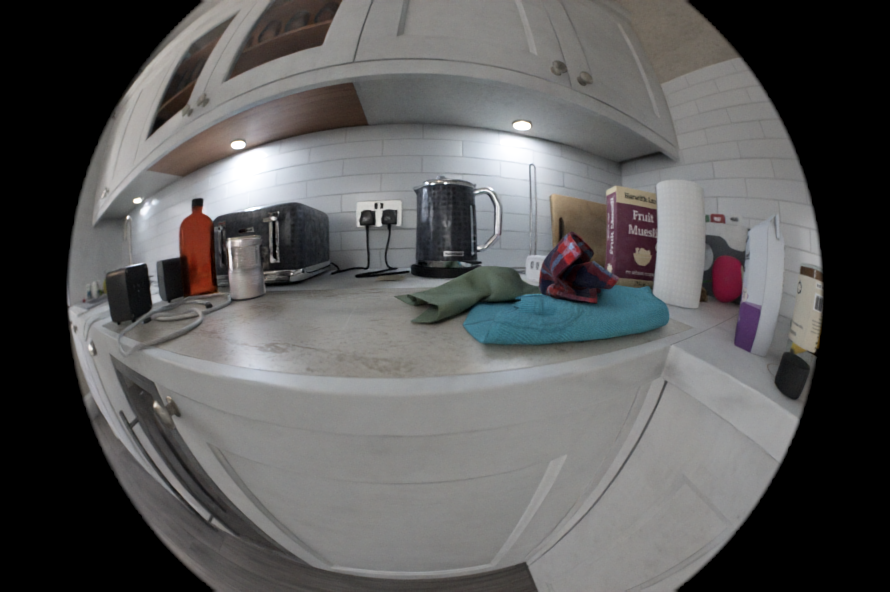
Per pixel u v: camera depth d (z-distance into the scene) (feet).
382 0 0.842
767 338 0.220
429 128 2.185
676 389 0.502
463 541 0.784
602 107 1.293
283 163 2.031
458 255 1.771
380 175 2.239
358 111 1.766
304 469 0.517
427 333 0.716
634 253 1.439
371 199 2.280
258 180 2.017
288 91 1.018
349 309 0.948
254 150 1.911
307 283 1.571
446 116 2.013
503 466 0.593
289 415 0.401
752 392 0.166
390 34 0.987
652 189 2.054
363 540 0.705
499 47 1.101
